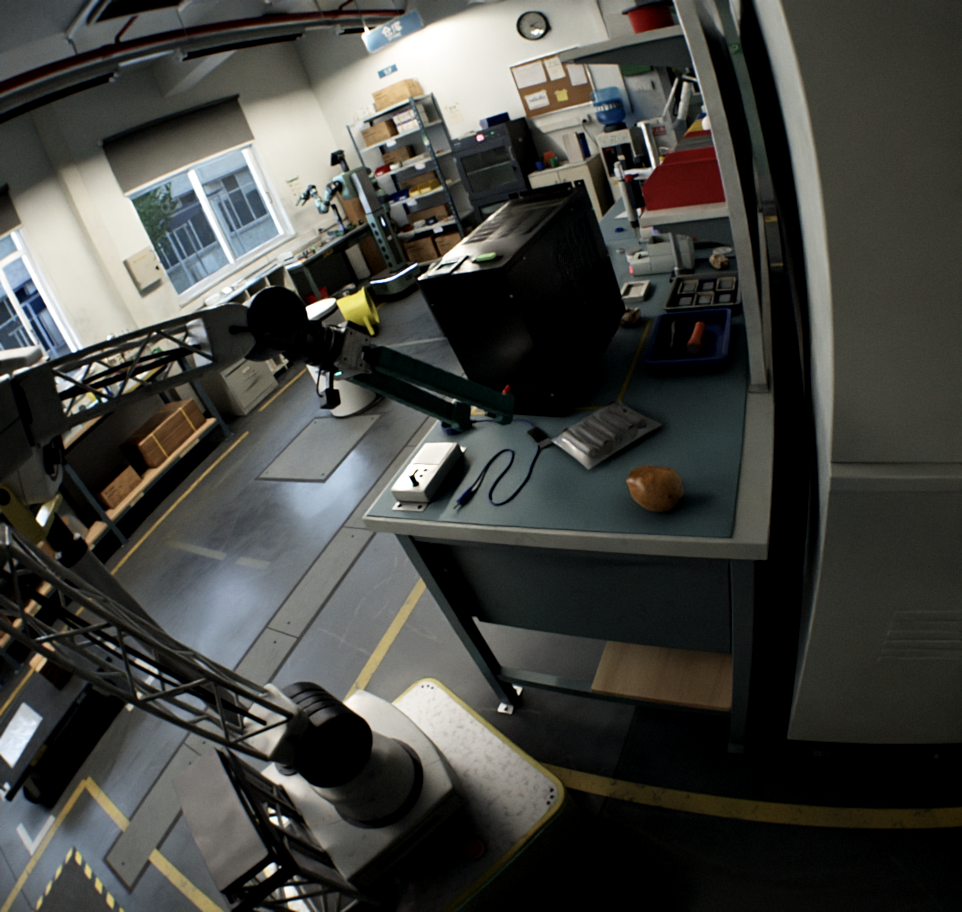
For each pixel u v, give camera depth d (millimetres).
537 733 1392
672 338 1193
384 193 5063
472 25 4228
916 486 554
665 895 926
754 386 996
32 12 903
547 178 4602
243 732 773
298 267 4747
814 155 414
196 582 2524
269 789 953
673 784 1146
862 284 470
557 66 4249
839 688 865
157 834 1367
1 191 2594
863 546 652
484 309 1019
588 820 1144
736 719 1085
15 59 1841
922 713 815
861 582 691
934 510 565
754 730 1176
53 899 1126
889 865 752
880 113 354
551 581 1090
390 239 5091
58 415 474
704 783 1118
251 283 4391
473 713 1200
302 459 3191
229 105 4327
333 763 788
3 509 568
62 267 3203
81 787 1588
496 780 1042
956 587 614
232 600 2311
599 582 1030
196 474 3624
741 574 795
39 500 609
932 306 443
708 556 772
